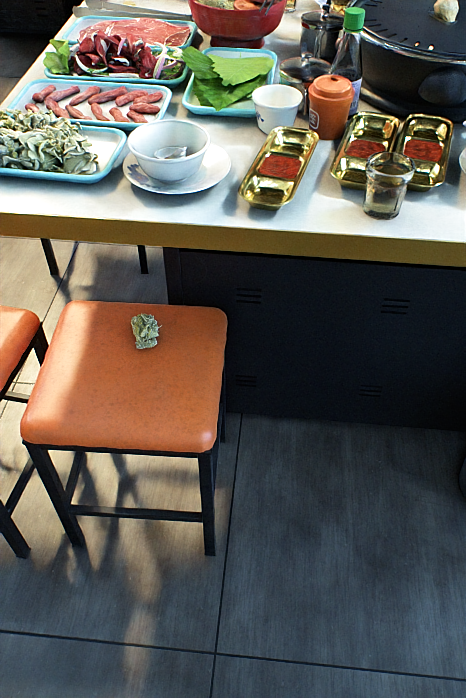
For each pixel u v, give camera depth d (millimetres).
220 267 1085
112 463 1379
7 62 2887
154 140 826
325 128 892
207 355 1022
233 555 1234
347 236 750
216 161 838
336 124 887
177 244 785
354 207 788
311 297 1119
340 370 1268
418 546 1252
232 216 771
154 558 1227
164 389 964
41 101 967
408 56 883
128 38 1011
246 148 889
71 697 1055
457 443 1428
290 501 1319
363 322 1155
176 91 1016
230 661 1097
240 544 1250
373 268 1054
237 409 1408
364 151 863
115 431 918
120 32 1148
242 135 916
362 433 1444
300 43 1125
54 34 3002
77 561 1221
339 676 1083
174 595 1177
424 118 924
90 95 977
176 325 1063
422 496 1331
